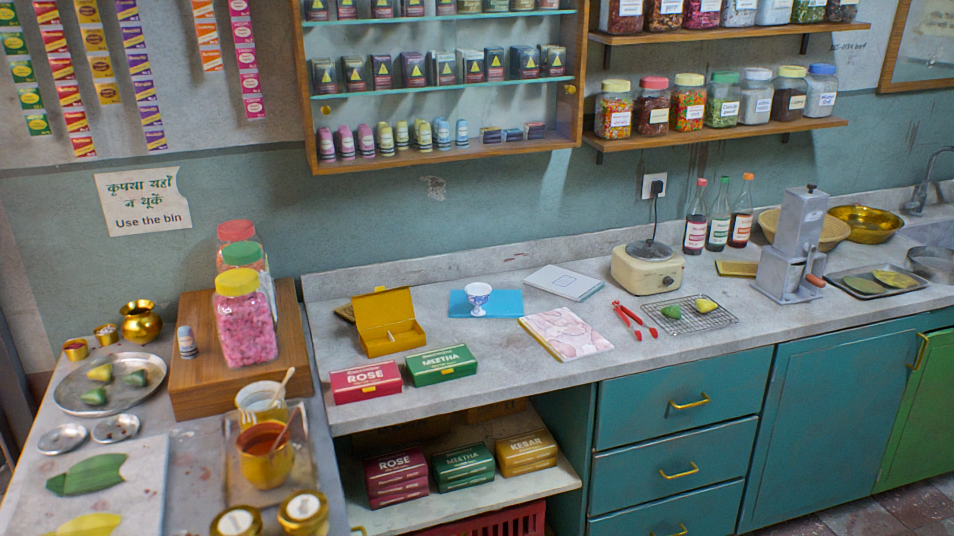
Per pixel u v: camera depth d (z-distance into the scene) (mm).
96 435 1451
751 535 2259
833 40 2202
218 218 1825
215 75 1676
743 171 2311
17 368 1787
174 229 1801
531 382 1618
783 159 2343
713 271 2128
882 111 2391
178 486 1323
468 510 1769
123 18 1529
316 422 1492
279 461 1280
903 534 2256
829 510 2352
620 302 1957
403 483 1766
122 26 1536
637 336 1771
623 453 1824
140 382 1601
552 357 1709
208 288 1898
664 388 1768
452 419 2100
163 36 1606
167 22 1596
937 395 2165
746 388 1869
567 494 1981
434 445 1994
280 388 1428
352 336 1808
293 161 1824
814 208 1848
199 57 1648
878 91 2328
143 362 1707
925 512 2340
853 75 2286
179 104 1678
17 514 1237
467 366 1622
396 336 1803
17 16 1468
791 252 1903
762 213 2320
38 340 1812
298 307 1771
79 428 1470
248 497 1294
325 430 1467
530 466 1878
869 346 1953
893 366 2029
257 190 1826
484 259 2096
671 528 2029
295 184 1852
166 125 1689
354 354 1731
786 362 1876
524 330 1826
